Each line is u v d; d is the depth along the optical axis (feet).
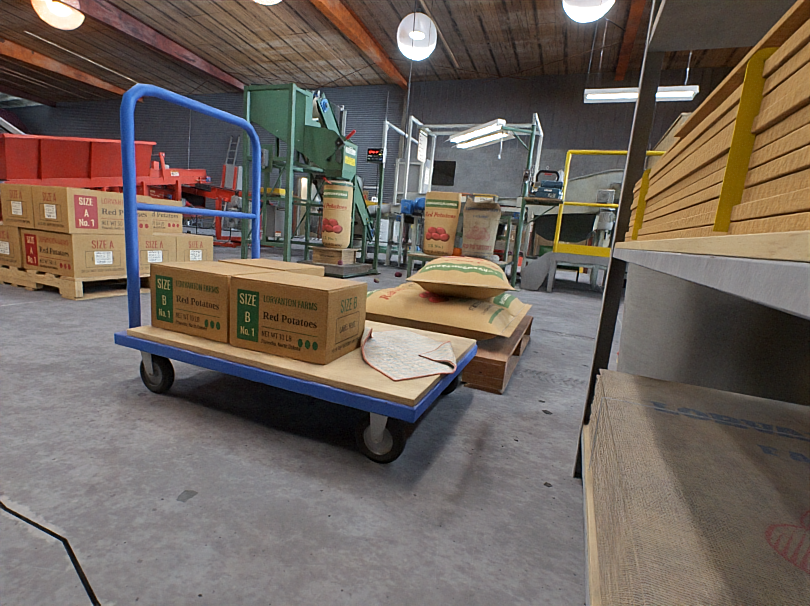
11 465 2.796
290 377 3.225
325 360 3.375
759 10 2.187
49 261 7.896
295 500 2.705
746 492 1.546
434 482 3.033
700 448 1.870
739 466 1.736
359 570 2.196
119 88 54.450
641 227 2.200
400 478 3.046
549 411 4.489
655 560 1.166
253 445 3.315
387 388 3.010
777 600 1.060
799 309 0.488
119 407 3.743
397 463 3.239
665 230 1.530
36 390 3.929
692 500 1.467
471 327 5.174
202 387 4.333
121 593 1.941
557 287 17.257
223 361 3.466
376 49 36.170
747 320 2.920
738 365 2.990
